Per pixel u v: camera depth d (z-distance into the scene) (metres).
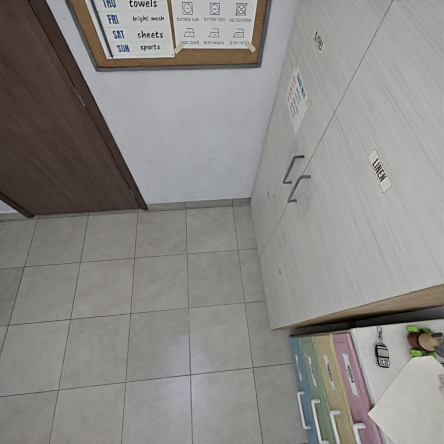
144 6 0.845
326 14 0.675
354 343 0.857
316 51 0.745
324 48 0.698
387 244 0.506
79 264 1.836
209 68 1.052
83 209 1.983
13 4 0.817
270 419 1.459
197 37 0.946
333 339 0.989
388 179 0.490
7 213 1.907
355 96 0.575
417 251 0.435
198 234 1.978
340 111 0.641
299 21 0.849
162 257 1.882
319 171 0.779
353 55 0.572
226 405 1.483
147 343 1.617
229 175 1.763
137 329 1.652
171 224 2.010
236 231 2.001
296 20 0.873
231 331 1.666
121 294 1.750
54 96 1.115
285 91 1.031
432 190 0.398
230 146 1.504
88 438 1.393
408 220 0.449
